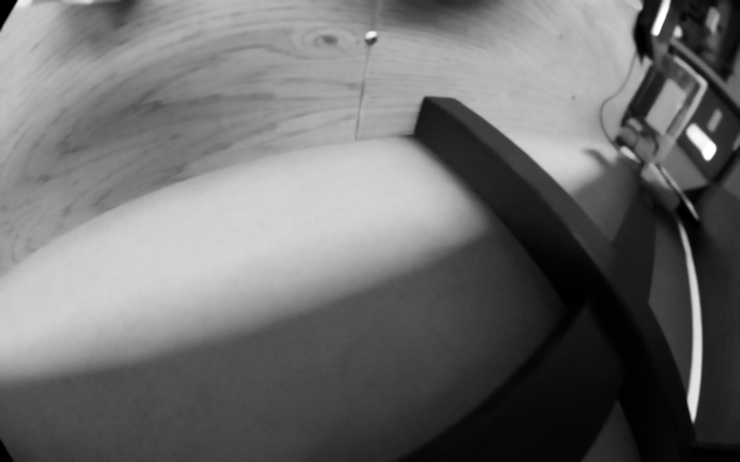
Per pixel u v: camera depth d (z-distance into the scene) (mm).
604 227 232
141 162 107
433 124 192
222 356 94
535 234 137
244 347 100
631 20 155
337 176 186
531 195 133
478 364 114
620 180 402
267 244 138
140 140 97
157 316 94
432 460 53
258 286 121
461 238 168
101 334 72
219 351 95
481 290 144
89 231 104
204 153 135
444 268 150
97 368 59
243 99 124
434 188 198
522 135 340
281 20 95
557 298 150
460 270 151
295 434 80
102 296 85
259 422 79
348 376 102
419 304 132
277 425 81
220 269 121
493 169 154
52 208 63
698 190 369
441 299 136
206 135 127
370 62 145
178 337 92
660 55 195
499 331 128
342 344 112
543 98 264
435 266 150
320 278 131
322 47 122
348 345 112
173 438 59
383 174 197
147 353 80
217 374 88
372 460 78
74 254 88
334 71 140
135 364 73
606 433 81
